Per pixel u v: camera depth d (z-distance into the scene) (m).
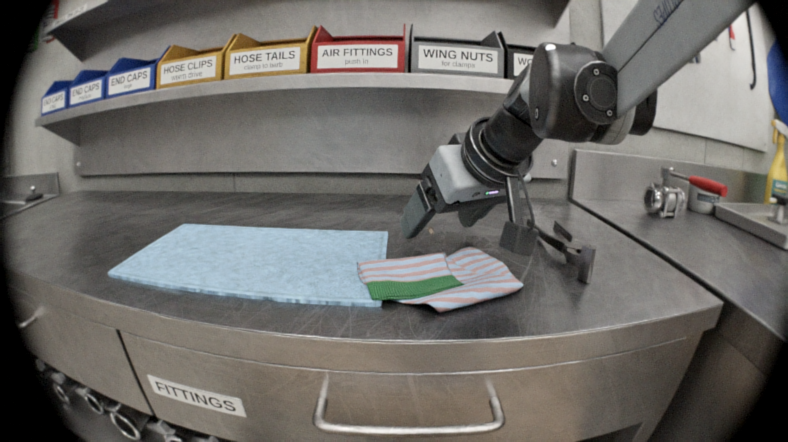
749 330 0.218
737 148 0.706
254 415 0.274
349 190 0.723
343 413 0.271
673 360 0.272
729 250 0.391
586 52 0.169
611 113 0.163
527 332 0.256
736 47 0.624
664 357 0.270
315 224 0.506
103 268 0.303
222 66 0.492
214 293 0.291
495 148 0.317
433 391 0.265
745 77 0.644
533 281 0.342
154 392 0.273
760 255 0.357
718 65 0.641
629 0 0.615
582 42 0.655
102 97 0.485
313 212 0.566
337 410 0.270
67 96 0.479
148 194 0.656
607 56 0.168
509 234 0.308
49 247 0.324
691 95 0.664
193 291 0.290
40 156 0.679
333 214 0.558
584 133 0.180
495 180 0.335
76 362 0.271
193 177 0.710
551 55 0.169
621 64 0.153
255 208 0.577
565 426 0.284
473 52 0.490
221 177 0.712
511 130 0.299
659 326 0.255
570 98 0.168
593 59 0.166
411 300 0.302
